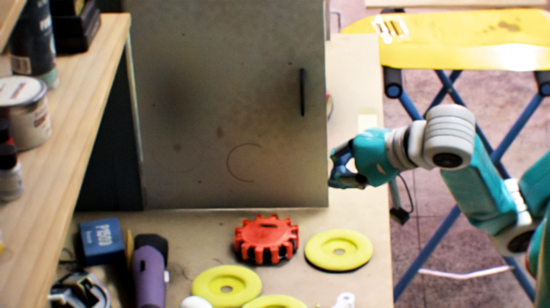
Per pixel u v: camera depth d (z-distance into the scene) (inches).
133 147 88.09
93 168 89.08
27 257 58.90
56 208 62.27
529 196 75.99
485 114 171.04
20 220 61.50
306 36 83.26
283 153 87.90
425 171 159.77
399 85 115.79
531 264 64.40
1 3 52.46
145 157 88.45
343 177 72.26
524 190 76.49
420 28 120.94
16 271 58.01
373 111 100.61
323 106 85.90
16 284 57.17
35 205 62.56
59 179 64.48
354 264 83.98
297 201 89.89
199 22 82.99
